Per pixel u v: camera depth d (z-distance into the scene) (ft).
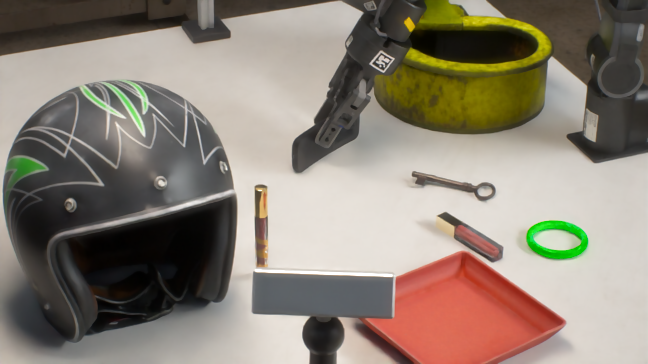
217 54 7.742
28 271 5.591
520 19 13.639
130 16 13.577
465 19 7.358
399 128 7.127
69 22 12.898
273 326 5.824
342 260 6.205
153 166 5.313
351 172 6.787
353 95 6.555
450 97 7.002
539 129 7.139
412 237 6.355
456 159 6.896
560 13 13.762
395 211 6.522
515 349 5.567
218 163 5.530
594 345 5.748
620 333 5.813
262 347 5.713
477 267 6.037
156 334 5.770
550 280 6.105
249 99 7.344
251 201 6.573
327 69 7.619
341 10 8.202
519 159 6.904
